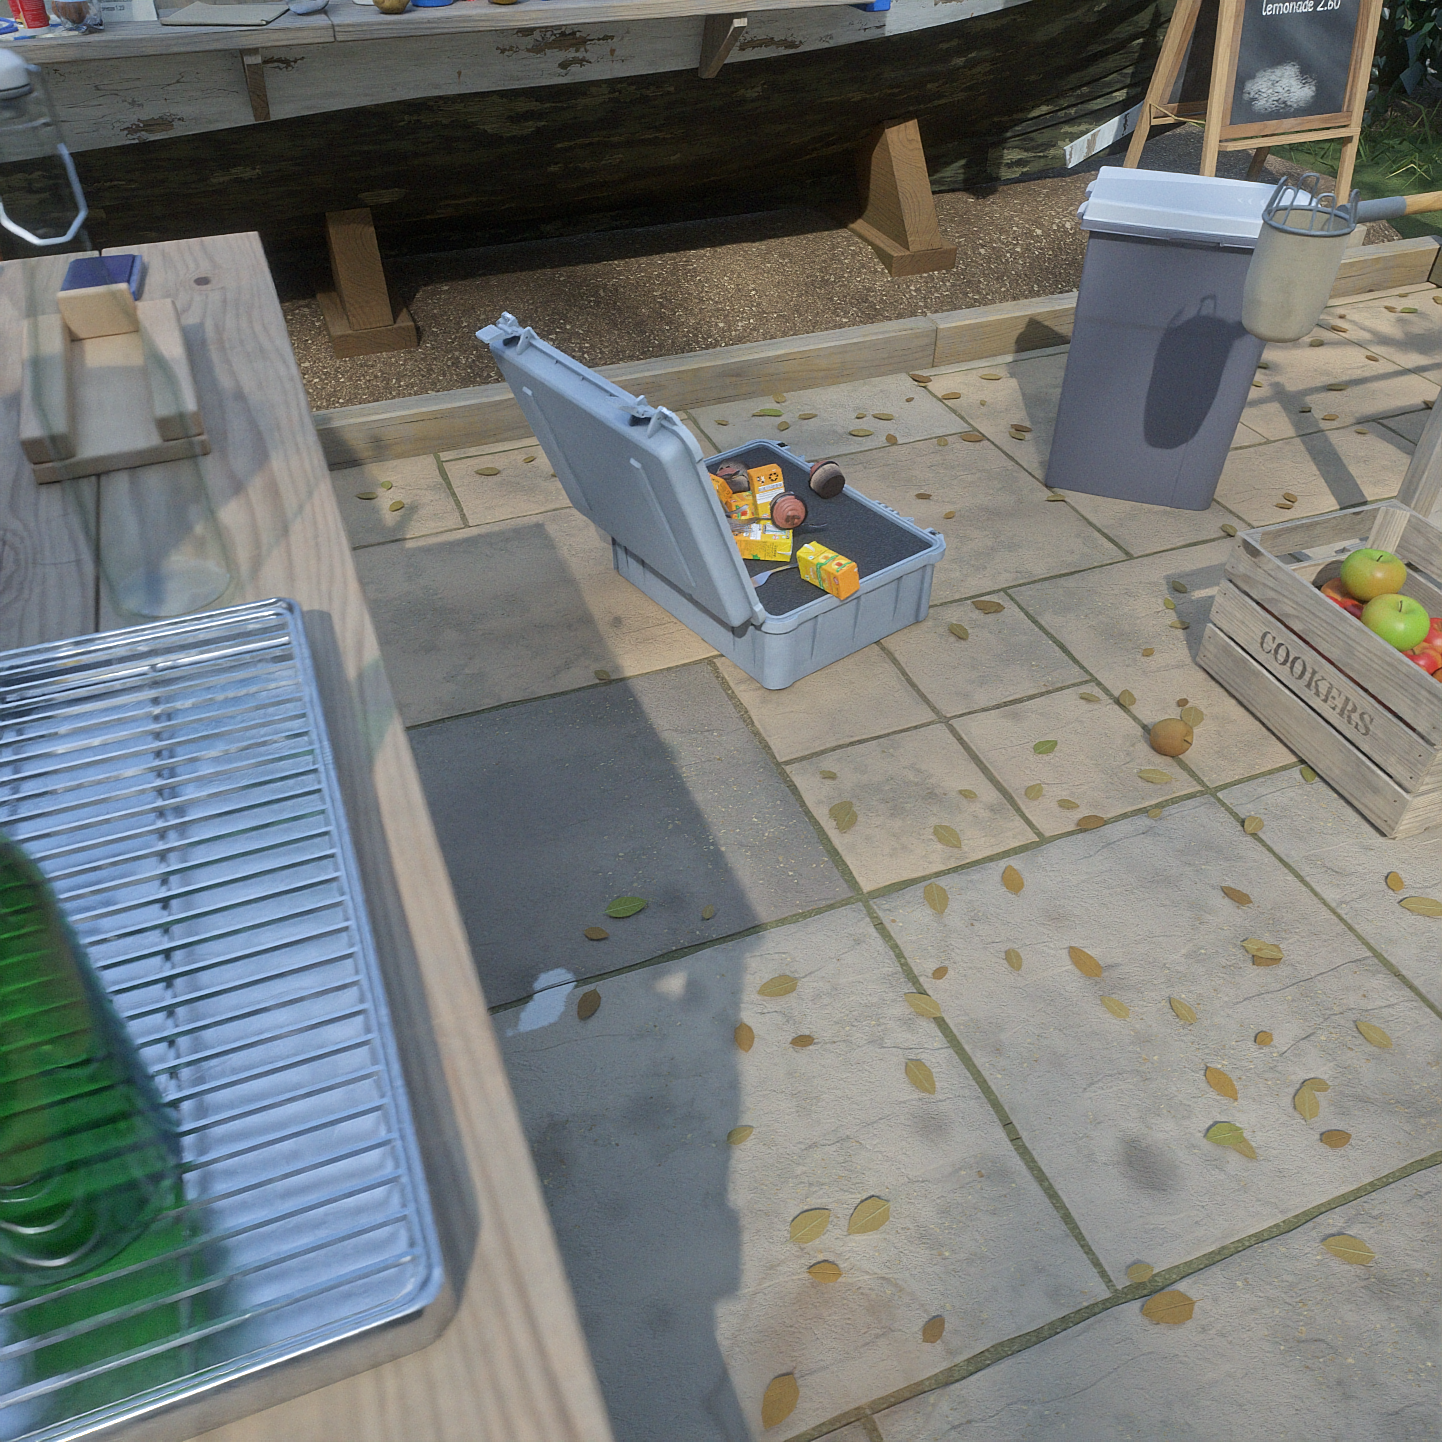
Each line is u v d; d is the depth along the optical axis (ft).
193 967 1.475
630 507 6.143
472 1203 1.333
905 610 7.002
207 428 2.785
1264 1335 4.021
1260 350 7.429
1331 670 5.861
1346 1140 4.552
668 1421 3.814
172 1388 1.103
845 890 5.548
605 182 9.958
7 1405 1.095
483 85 8.118
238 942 1.600
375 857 1.738
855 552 6.834
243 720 1.954
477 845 5.763
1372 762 5.860
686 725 6.454
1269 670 6.391
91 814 1.786
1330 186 12.516
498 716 6.507
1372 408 9.431
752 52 8.751
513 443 8.964
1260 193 7.314
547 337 9.835
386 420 8.585
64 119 7.324
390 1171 1.348
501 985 5.125
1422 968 5.205
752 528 6.725
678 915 5.428
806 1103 4.696
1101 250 7.318
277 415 2.837
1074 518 8.122
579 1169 4.478
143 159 7.803
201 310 3.339
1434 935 5.345
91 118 7.375
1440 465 7.208
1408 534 6.488
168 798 1.813
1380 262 11.206
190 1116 1.401
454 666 6.848
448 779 6.120
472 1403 1.175
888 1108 4.680
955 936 5.337
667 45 8.392
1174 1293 4.111
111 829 1.762
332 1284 1.177
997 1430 3.796
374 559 7.726
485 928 5.365
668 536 5.909
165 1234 1.292
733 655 6.793
